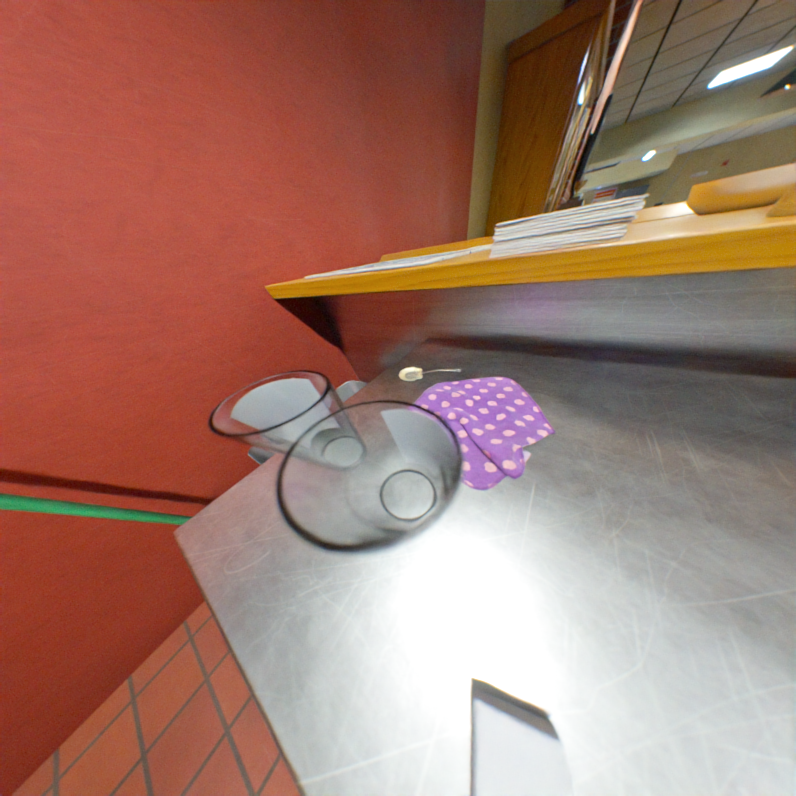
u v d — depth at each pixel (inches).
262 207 17.85
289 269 21.44
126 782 18.09
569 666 4.21
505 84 42.58
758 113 124.29
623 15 49.45
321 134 19.46
